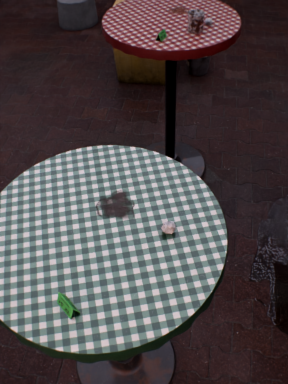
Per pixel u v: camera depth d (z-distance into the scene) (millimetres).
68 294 996
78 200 1201
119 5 2129
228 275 2204
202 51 1792
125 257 1063
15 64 3796
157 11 2057
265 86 3389
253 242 2340
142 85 3445
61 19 4197
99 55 3826
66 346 906
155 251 1073
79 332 928
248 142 2915
